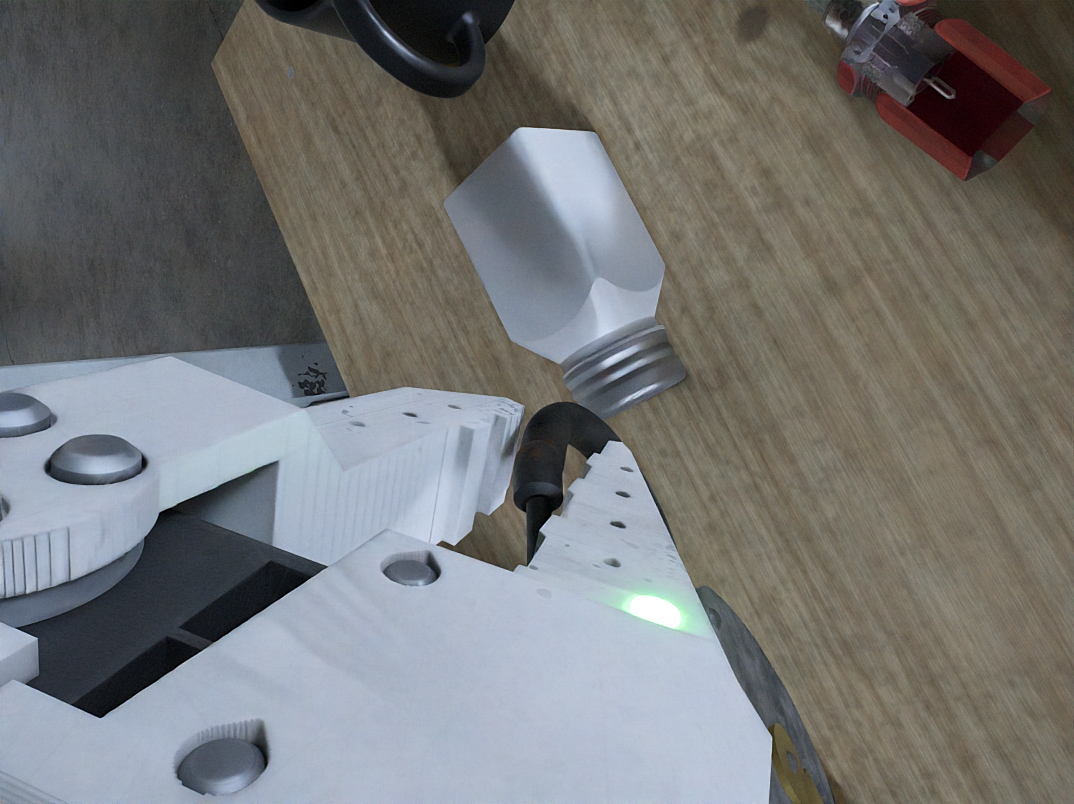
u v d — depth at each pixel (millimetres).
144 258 2289
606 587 73
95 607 53
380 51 262
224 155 1933
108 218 2406
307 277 423
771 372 261
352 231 392
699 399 280
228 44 439
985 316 219
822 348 249
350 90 378
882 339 237
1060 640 218
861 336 241
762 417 266
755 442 269
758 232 257
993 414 221
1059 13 198
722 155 261
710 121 262
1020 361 215
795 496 262
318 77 392
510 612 55
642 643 54
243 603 60
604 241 256
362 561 57
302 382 462
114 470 54
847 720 262
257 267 1910
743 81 253
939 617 238
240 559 61
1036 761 226
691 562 292
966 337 222
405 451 95
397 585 55
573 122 298
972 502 227
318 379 471
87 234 2523
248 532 74
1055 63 200
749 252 260
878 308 236
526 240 258
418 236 362
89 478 53
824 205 242
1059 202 204
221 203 1974
